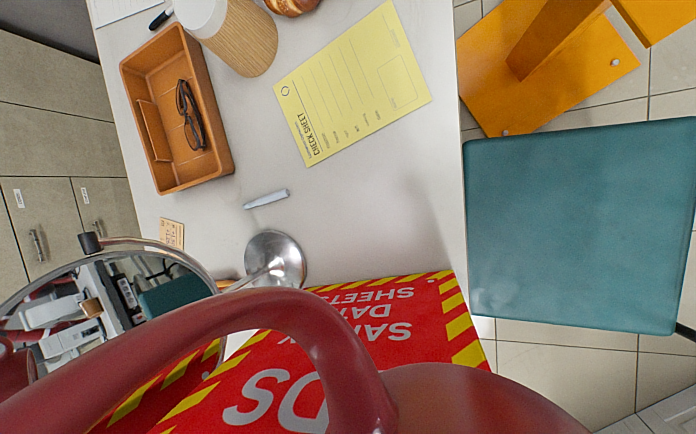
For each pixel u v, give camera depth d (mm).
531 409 51
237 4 310
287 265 429
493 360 1067
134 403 217
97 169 1330
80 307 204
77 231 1235
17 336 174
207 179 421
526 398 54
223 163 419
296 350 246
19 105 1093
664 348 865
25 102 1102
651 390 897
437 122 327
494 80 890
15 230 1048
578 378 969
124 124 530
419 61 322
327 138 380
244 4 321
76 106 1267
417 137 338
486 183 541
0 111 1033
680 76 745
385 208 370
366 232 386
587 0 498
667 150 438
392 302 296
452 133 323
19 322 177
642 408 916
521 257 542
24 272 1062
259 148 426
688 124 425
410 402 53
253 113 419
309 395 182
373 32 333
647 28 330
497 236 551
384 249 381
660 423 853
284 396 188
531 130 878
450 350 190
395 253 376
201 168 474
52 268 1143
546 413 51
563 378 987
